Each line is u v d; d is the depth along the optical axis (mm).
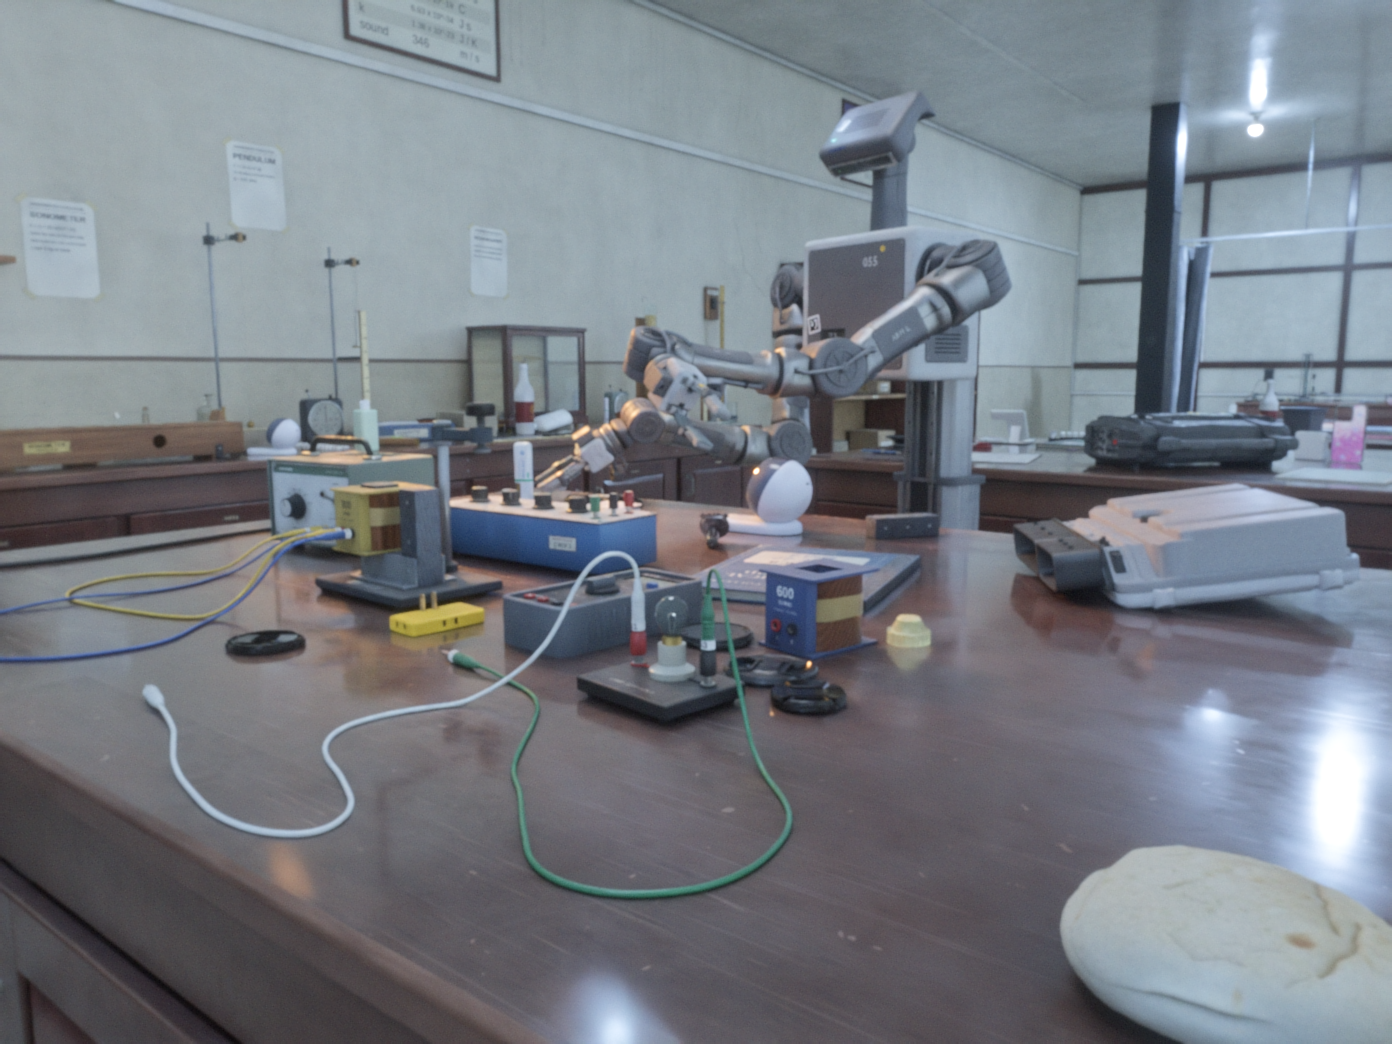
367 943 436
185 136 3514
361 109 4029
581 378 4598
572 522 1211
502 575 1220
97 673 824
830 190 6746
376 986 425
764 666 809
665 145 5428
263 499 3016
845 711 728
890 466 2737
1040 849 517
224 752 652
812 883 483
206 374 3640
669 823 548
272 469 1420
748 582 1111
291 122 3808
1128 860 423
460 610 983
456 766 628
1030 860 505
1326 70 6456
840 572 881
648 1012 386
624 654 876
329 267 3870
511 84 4604
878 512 2780
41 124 3173
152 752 652
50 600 1066
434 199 4333
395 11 4103
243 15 3634
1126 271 10351
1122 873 410
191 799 580
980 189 8612
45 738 678
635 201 5307
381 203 4135
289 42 3759
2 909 733
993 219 8873
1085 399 10741
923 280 1744
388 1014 422
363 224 4079
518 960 420
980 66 6354
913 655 871
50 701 754
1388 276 9016
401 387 4284
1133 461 2529
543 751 652
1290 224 9429
